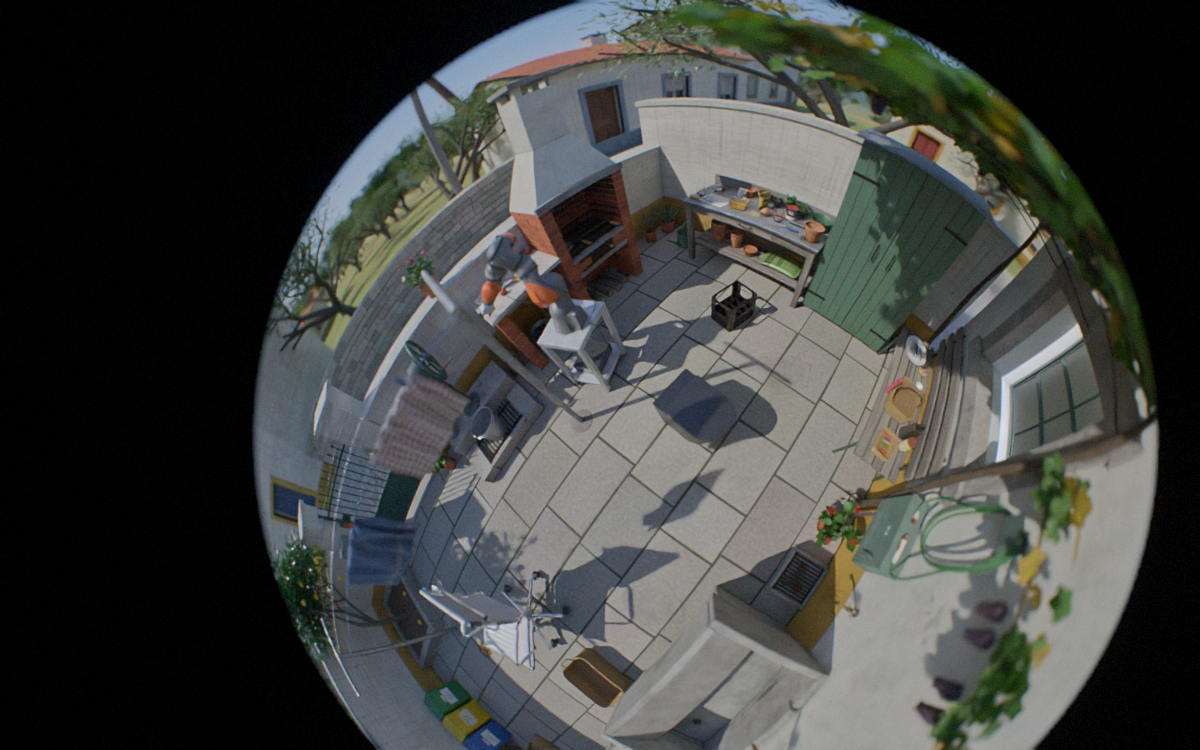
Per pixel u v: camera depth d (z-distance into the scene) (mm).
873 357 2445
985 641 352
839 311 2314
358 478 2023
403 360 1266
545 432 2230
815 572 1907
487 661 1568
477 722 1066
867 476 2121
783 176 1743
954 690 319
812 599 1779
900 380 1654
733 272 2725
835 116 1946
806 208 1864
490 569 1868
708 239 2606
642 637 1774
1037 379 850
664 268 2747
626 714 920
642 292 2649
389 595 1462
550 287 1307
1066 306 413
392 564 605
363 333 1945
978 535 743
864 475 2124
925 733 302
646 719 953
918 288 1533
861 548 1434
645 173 2154
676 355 2419
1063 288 365
